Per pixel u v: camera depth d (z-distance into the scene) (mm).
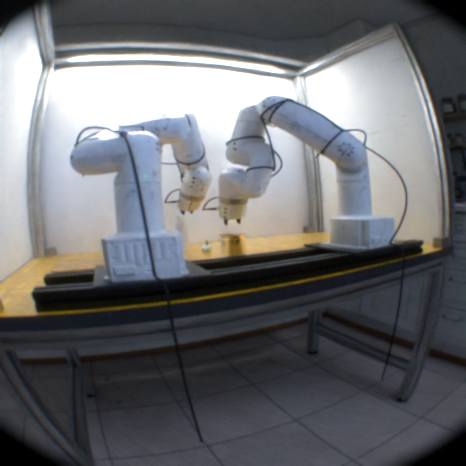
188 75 1111
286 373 1238
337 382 1097
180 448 693
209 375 1257
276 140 1292
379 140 986
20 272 662
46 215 960
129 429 784
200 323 486
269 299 509
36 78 794
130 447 668
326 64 1104
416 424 655
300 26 1618
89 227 1030
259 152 716
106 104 1004
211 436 775
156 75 1061
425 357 806
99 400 967
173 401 1019
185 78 1107
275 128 1287
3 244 609
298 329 1770
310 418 852
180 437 763
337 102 1141
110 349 1393
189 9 1353
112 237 453
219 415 918
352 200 647
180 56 1044
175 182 1140
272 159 740
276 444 710
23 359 1174
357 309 1593
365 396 941
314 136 569
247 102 1228
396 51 767
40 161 930
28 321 356
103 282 421
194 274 466
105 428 766
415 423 664
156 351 1487
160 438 747
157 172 480
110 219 1062
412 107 808
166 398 1040
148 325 442
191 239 1180
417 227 898
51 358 1247
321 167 1319
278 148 1299
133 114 1048
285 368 1289
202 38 1645
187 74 1108
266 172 740
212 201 1206
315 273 558
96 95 981
